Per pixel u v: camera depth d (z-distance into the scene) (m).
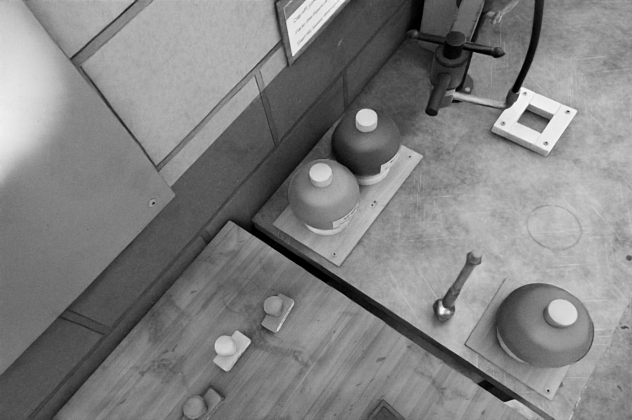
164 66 0.564
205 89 0.643
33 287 0.553
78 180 0.520
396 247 0.916
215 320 0.812
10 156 0.443
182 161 0.684
